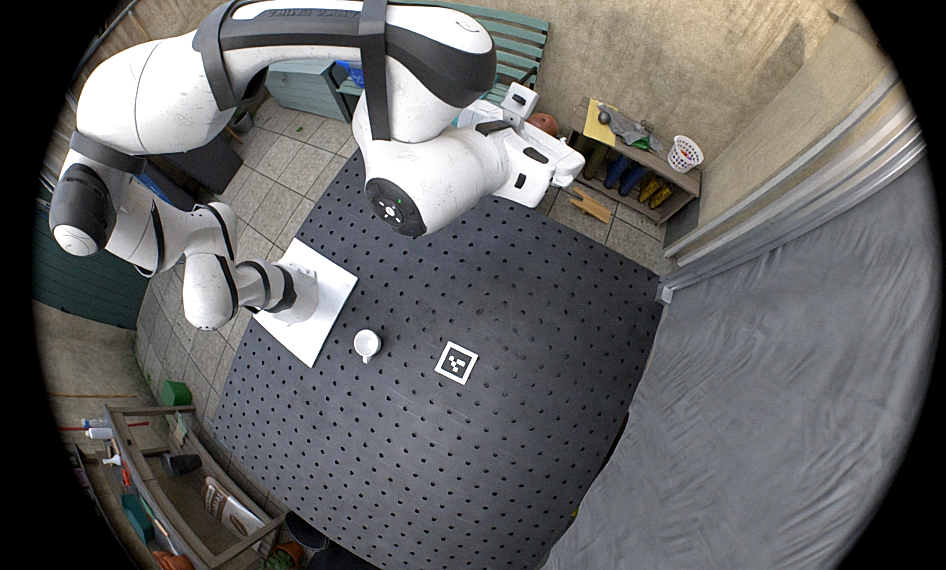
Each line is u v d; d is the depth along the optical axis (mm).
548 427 627
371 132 219
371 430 620
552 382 659
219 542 656
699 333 506
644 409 574
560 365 671
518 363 672
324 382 644
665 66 959
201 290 318
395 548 513
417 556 509
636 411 605
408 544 520
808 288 245
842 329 162
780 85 616
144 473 424
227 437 567
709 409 368
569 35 1074
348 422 618
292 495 538
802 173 595
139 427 796
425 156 232
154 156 1137
